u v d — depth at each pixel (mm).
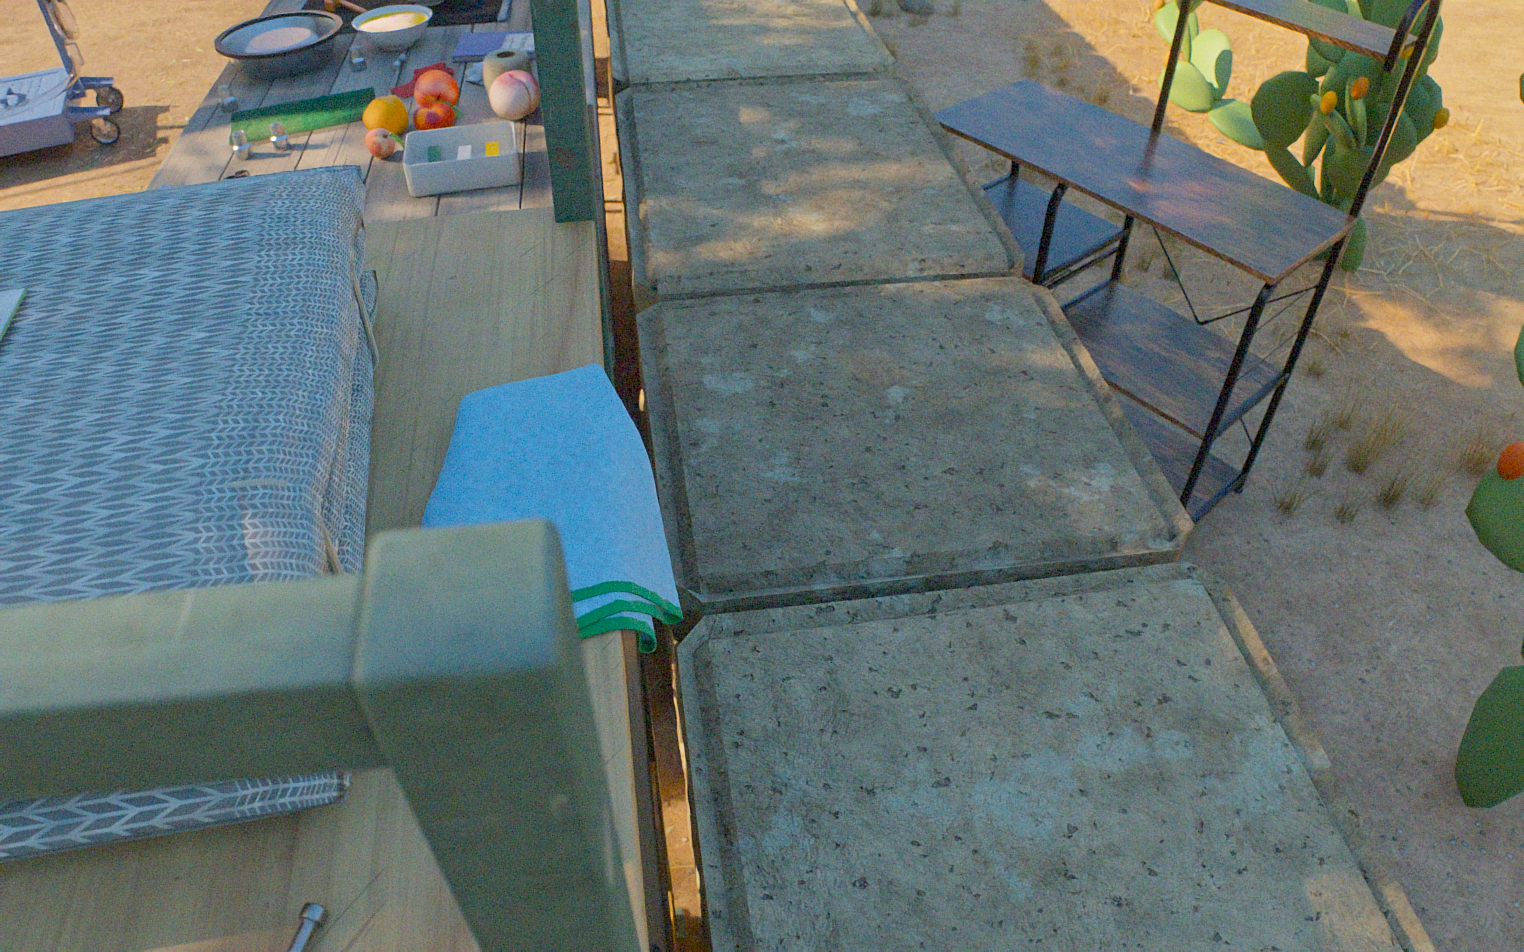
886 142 1266
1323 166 2894
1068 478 832
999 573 768
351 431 527
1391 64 1561
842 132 1286
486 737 151
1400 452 2253
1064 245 2187
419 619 146
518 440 549
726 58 1467
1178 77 3134
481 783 159
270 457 393
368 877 383
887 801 622
